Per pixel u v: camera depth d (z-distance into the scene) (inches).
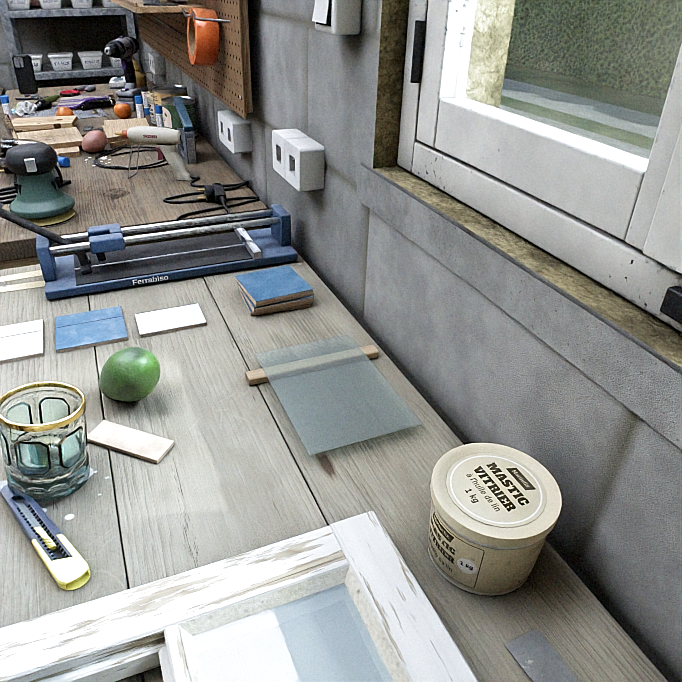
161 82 99.08
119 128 69.38
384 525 22.94
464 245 24.67
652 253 17.28
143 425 27.47
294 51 38.79
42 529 21.76
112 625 17.39
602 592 21.22
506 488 20.14
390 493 24.37
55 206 45.50
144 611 17.83
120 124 71.17
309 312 36.96
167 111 66.60
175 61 72.36
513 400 23.91
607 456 19.60
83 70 112.05
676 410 16.41
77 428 22.66
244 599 18.35
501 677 17.93
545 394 21.94
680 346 17.07
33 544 21.10
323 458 26.01
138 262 40.47
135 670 17.41
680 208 16.10
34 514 22.29
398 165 32.01
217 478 24.79
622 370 18.02
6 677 15.87
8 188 52.96
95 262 40.30
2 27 112.88
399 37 28.32
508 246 22.98
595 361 19.03
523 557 19.22
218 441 26.72
